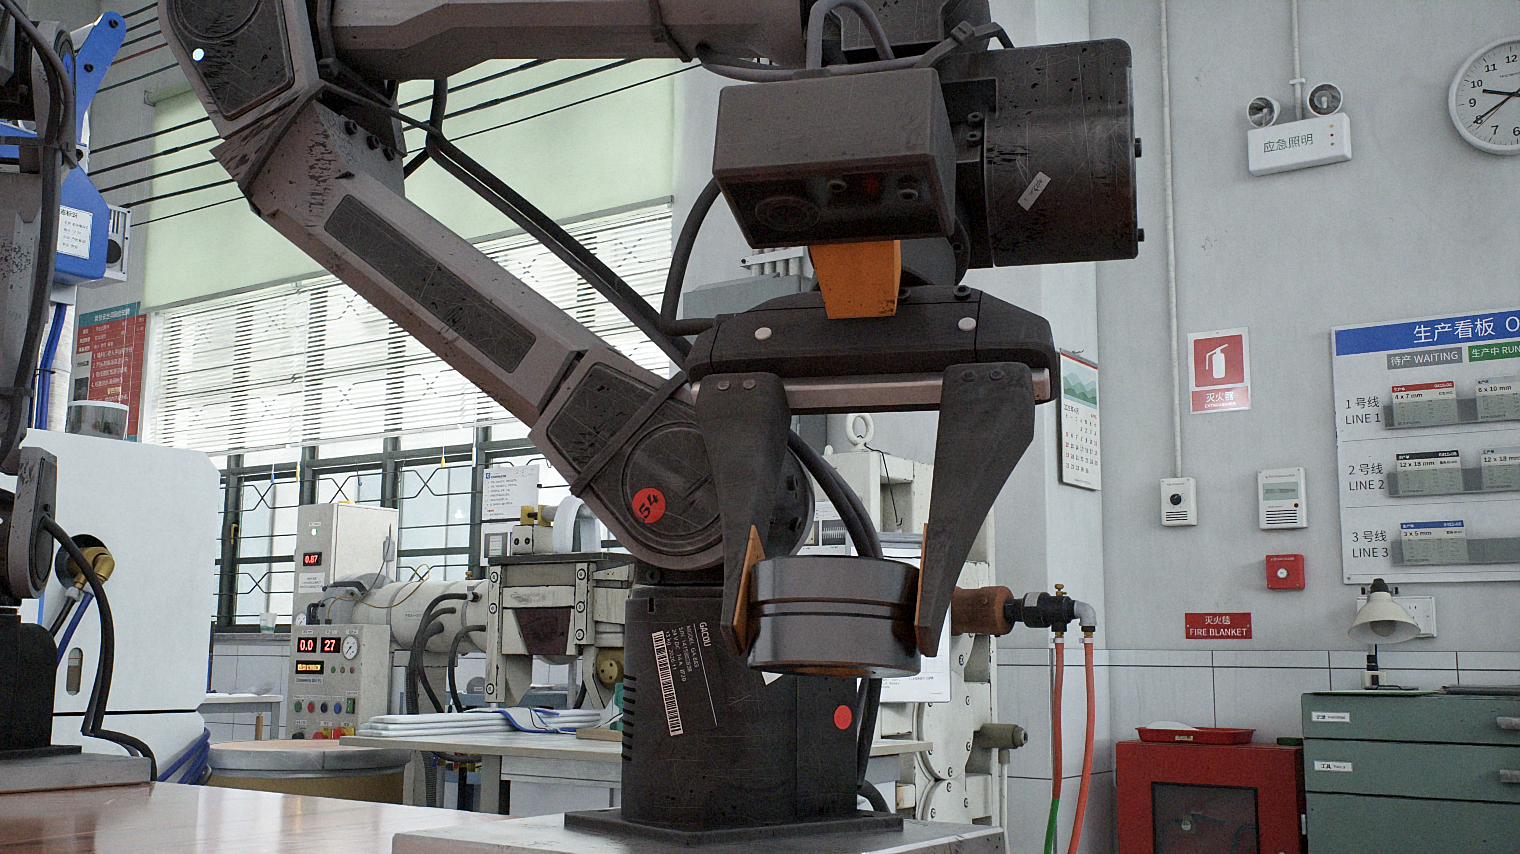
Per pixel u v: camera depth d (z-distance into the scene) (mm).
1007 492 4018
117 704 1901
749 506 448
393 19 601
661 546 518
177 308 7074
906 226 455
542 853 481
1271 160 4047
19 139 866
